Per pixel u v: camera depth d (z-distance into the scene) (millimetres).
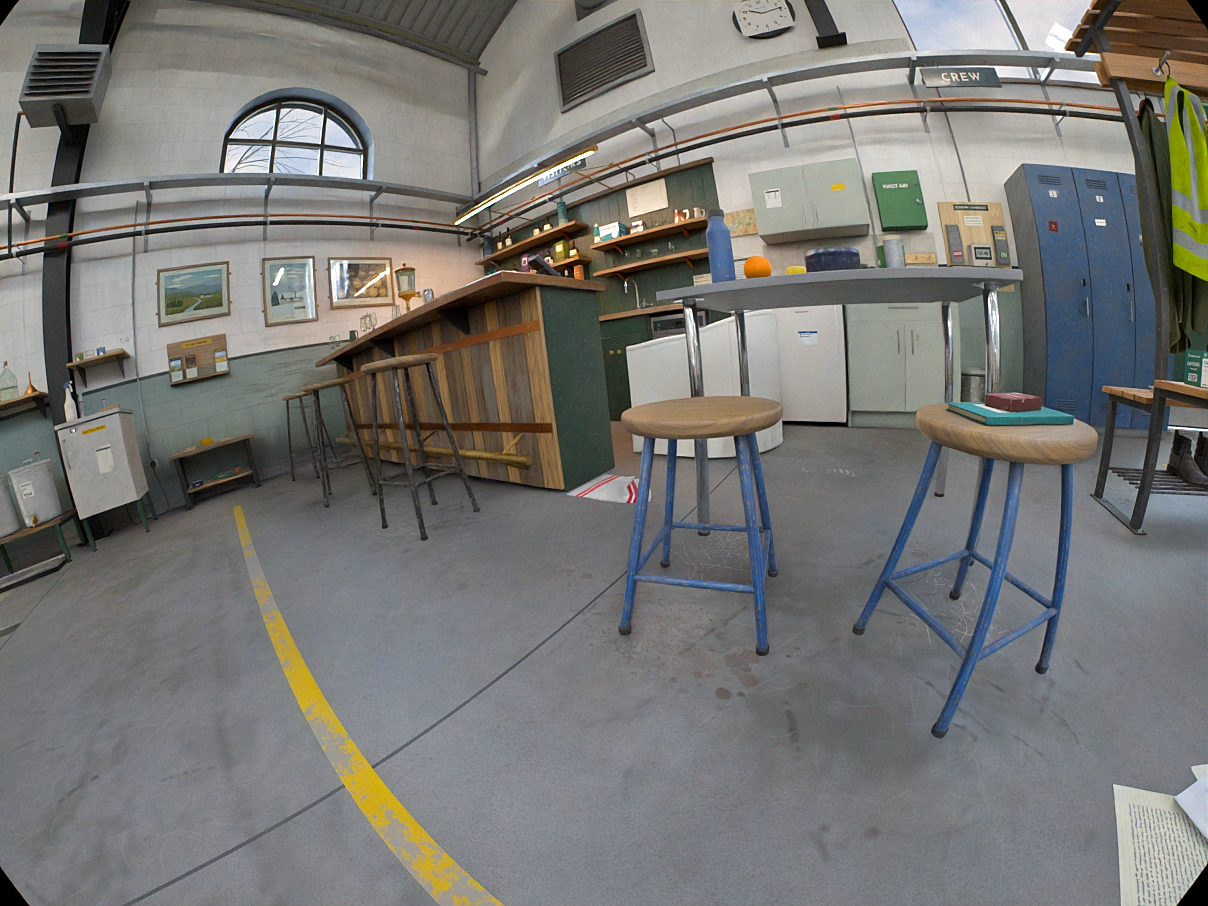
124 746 260
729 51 2304
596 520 1417
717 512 1354
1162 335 346
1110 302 1008
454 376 2011
